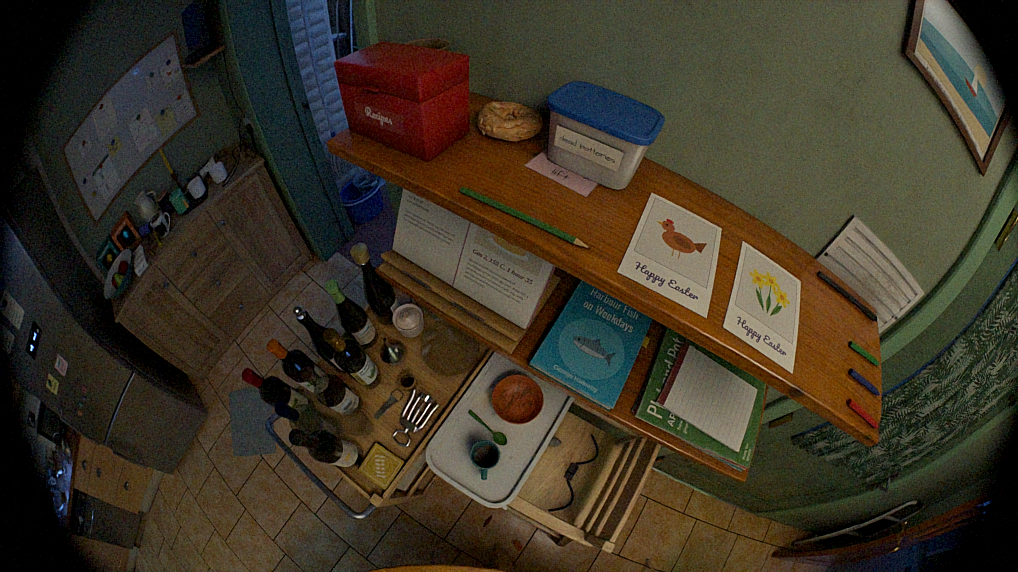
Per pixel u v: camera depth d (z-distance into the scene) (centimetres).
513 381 89.2
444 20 44.2
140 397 79.4
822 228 35.0
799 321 31.5
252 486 118.1
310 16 115.9
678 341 64.4
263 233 153.7
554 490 93.4
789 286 34.2
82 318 43.1
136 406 76.3
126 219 81.9
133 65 46.8
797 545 108.2
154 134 86.1
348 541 114.3
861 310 33.6
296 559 101.7
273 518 111.5
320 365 89.5
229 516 103.4
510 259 58.2
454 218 60.3
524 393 89.6
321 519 117.9
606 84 40.7
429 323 102.3
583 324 64.3
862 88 19.1
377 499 68.7
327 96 159.2
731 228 38.9
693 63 32.1
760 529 122.2
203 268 122.9
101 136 47.6
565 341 62.1
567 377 58.1
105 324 65.2
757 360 28.4
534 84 46.5
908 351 31.3
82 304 46.2
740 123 33.9
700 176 42.7
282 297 183.0
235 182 121.7
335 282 73.3
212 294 133.6
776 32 22.8
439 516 128.4
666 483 142.2
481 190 38.2
